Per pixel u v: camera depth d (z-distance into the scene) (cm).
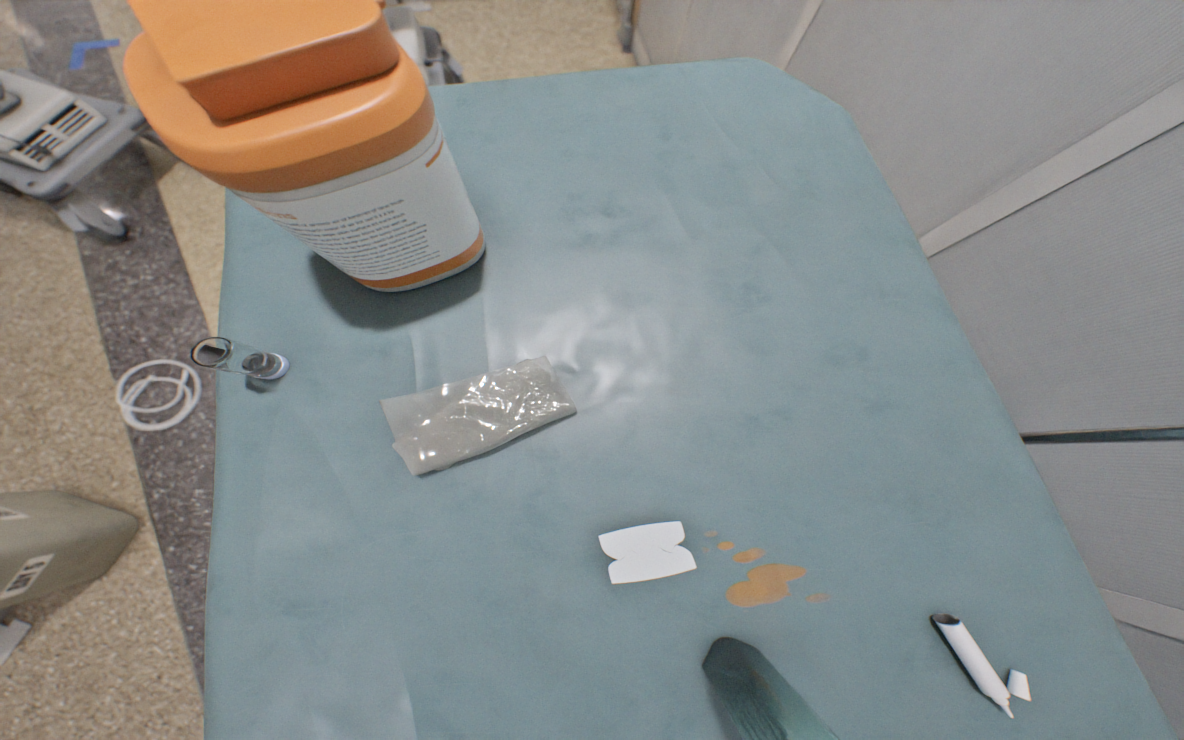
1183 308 30.5
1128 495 35.8
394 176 19.5
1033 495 26.3
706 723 22.9
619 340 29.5
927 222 48.6
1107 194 33.2
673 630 24.2
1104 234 33.8
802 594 24.8
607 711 23.0
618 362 29.0
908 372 28.8
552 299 30.5
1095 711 23.0
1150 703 23.2
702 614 24.4
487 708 23.1
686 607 24.5
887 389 28.4
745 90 36.2
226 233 33.0
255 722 23.0
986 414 27.8
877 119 52.5
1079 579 24.9
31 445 100.3
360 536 25.8
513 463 27.0
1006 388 43.9
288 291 30.7
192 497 96.7
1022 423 43.1
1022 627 24.2
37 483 97.7
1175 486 32.8
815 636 24.1
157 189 122.0
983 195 42.1
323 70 15.5
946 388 28.4
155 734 83.4
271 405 28.2
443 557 25.4
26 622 89.3
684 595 24.7
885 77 50.2
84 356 106.9
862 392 28.4
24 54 138.1
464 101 36.1
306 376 28.8
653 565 24.1
